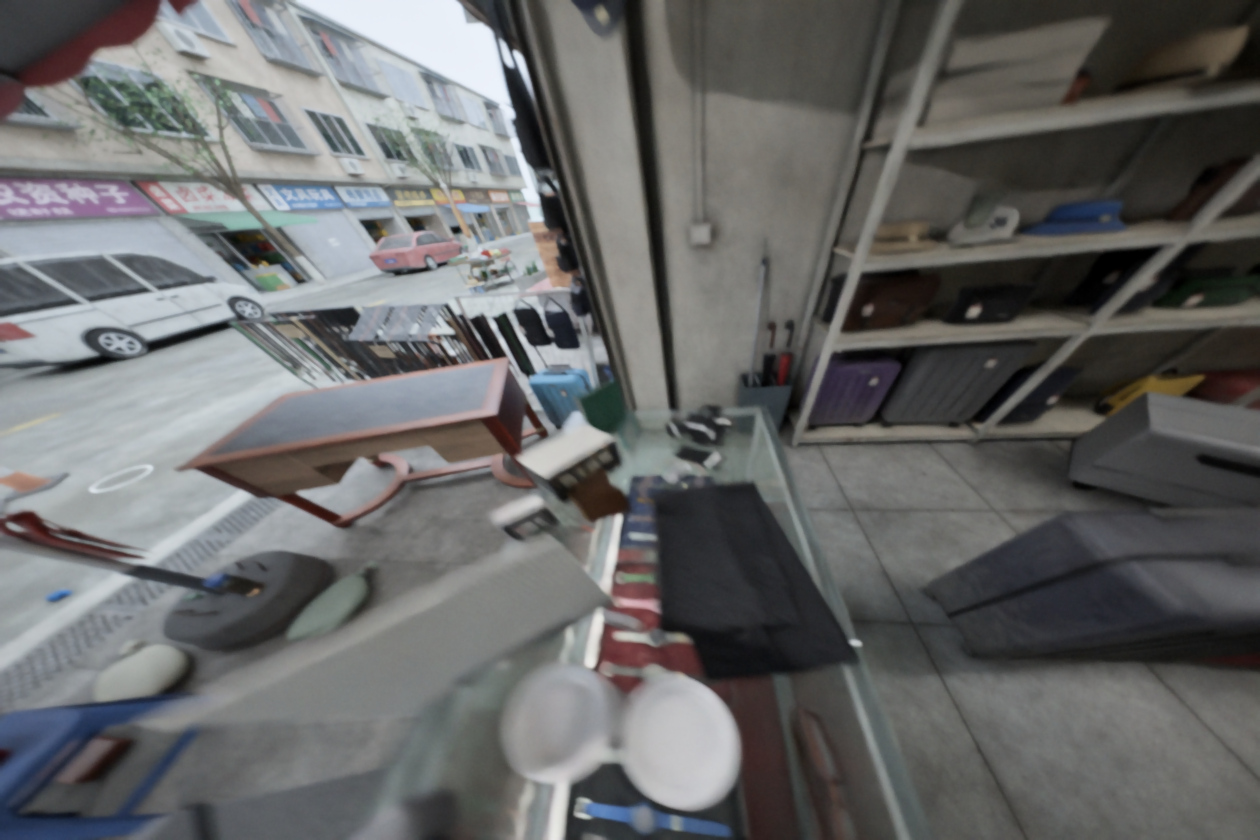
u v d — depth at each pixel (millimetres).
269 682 228
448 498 1963
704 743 294
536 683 337
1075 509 1464
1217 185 1016
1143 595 620
